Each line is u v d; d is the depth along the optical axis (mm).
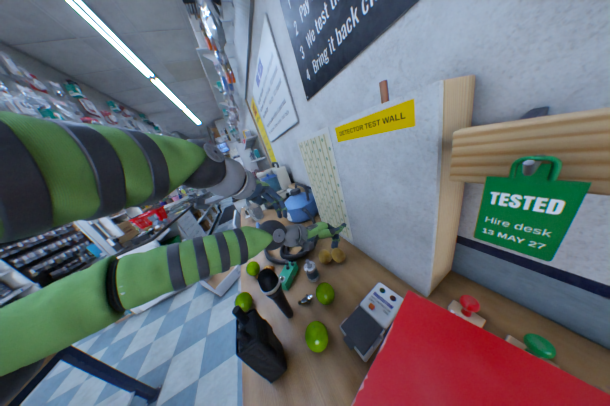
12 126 64
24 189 63
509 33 164
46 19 1145
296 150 990
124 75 2054
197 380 920
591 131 81
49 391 1073
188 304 1576
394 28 262
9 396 114
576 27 128
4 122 63
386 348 116
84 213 92
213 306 1458
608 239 158
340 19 340
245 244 272
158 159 126
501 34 169
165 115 3672
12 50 1207
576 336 203
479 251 294
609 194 83
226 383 869
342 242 596
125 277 167
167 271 194
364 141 306
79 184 82
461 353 99
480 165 135
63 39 1336
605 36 118
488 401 78
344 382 248
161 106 3216
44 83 1394
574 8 125
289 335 346
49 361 583
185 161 155
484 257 289
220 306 1435
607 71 124
